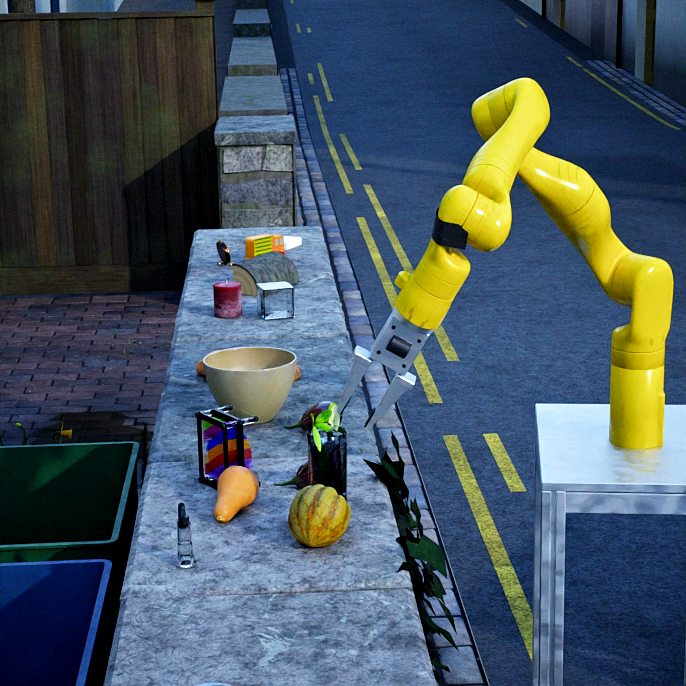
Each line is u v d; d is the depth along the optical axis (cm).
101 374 691.1
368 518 243.6
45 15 811.8
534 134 233.3
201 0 817.5
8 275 845.4
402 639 200.4
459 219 213.4
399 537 233.7
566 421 282.8
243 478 245.8
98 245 845.5
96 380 681.6
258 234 489.0
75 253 846.2
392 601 212.4
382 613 208.5
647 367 263.0
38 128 827.4
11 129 827.3
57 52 817.7
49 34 815.6
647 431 266.0
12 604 252.7
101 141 830.8
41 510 314.9
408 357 225.8
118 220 842.5
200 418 257.6
